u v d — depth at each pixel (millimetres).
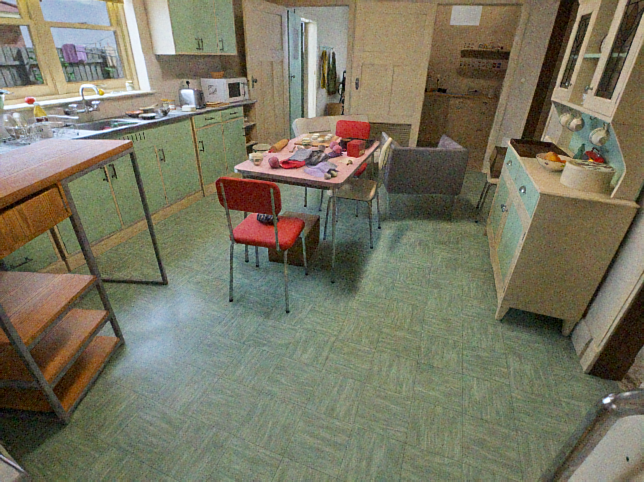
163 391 1531
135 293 2156
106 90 2978
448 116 6124
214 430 1377
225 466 1253
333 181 1959
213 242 2772
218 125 3628
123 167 2615
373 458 1295
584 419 353
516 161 2242
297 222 2102
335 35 7780
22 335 1188
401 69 4367
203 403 1485
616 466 364
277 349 1778
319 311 2054
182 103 3437
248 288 2238
